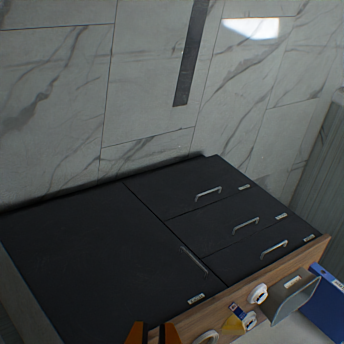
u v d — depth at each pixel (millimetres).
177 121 2349
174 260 1806
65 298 1555
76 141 1993
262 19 2318
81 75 1814
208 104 2431
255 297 1822
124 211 2000
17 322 1858
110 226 1903
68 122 1906
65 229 1838
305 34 2635
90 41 1750
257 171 3201
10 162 1830
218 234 1985
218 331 1847
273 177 3415
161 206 2076
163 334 158
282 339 2120
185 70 2175
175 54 2074
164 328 162
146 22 1868
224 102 2510
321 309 2147
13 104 1691
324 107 3307
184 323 1570
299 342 2121
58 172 2027
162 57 2034
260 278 1801
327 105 3320
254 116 2780
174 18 1950
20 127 1768
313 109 3215
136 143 2246
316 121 3350
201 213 2086
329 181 3514
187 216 2050
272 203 2254
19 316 1801
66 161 2021
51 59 1687
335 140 3383
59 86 1777
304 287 1925
